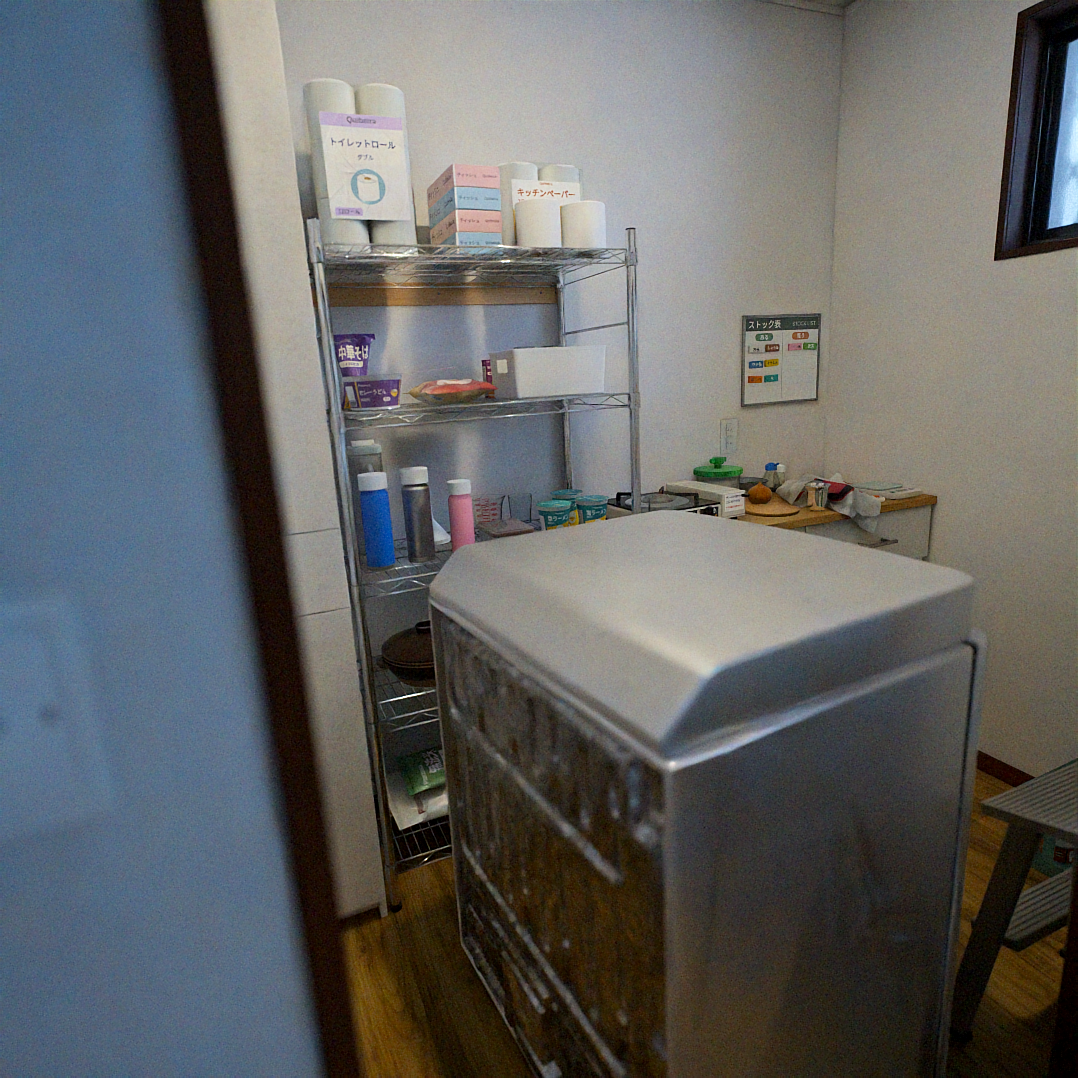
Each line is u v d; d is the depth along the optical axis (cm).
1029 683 199.1
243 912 39.4
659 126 206.2
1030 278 183.8
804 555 116.2
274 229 130.6
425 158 181.8
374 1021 142.9
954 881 109.1
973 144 192.4
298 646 37.2
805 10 218.3
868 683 89.3
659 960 84.2
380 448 177.9
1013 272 187.5
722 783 77.3
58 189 29.9
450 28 178.2
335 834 159.2
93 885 35.9
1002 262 189.7
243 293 32.9
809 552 117.8
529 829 111.7
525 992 122.2
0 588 31.8
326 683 151.5
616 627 90.0
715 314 226.6
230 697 36.9
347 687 153.6
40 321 30.5
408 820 180.0
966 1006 128.6
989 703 211.2
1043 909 127.1
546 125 192.8
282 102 127.2
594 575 111.6
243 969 40.1
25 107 28.9
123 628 34.2
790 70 220.2
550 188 170.3
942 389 210.8
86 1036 37.3
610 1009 96.3
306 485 141.8
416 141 180.1
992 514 202.0
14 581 32.0
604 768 87.0
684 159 211.5
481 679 120.1
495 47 183.5
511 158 190.7
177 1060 39.6
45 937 35.5
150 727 35.6
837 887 92.3
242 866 38.9
